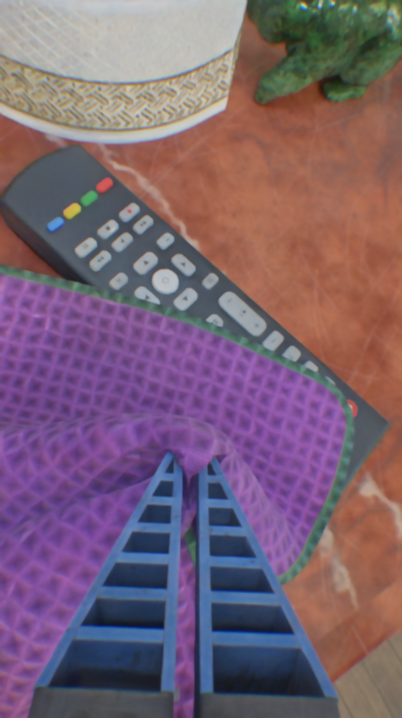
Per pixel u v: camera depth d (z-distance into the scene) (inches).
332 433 8.66
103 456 6.36
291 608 4.38
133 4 8.48
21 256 9.81
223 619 4.54
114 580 4.79
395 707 41.11
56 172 9.45
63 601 6.15
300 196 11.63
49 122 10.47
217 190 11.22
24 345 8.63
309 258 11.14
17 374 8.51
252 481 7.04
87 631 4.09
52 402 8.54
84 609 4.25
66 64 9.22
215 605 4.42
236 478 6.61
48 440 6.63
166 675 3.81
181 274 9.31
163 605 4.42
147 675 4.35
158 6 8.65
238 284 10.58
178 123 11.21
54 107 10.07
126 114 10.35
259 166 11.66
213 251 10.71
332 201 11.77
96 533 6.19
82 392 8.69
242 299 9.42
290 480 8.59
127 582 4.88
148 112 10.49
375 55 11.50
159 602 4.40
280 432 8.54
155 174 11.02
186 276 9.33
